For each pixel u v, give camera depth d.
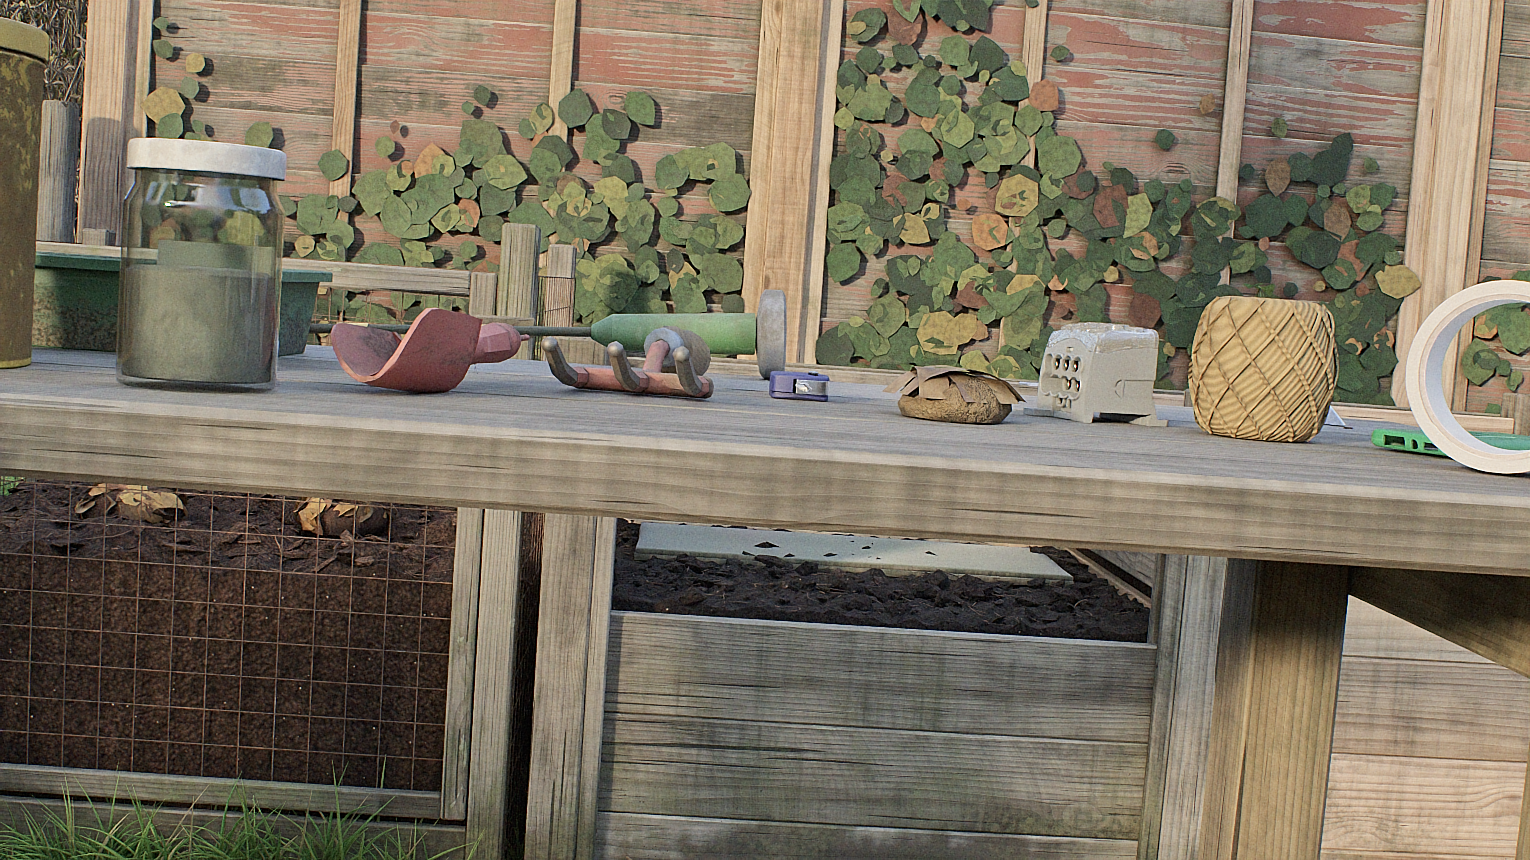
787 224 3.390
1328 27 3.450
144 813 2.406
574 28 3.360
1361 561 0.730
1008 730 2.439
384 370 0.813
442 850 2.432
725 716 2.418
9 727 2.419
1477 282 3.504
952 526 0.718
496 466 0.706
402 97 3.368
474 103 3.376
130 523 2.499
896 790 2.439
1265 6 3.439
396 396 0.833
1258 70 3.446
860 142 3.400
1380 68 3.456
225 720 2.435
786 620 2.463
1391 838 2.482
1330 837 2.477
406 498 0.707
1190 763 2.427
